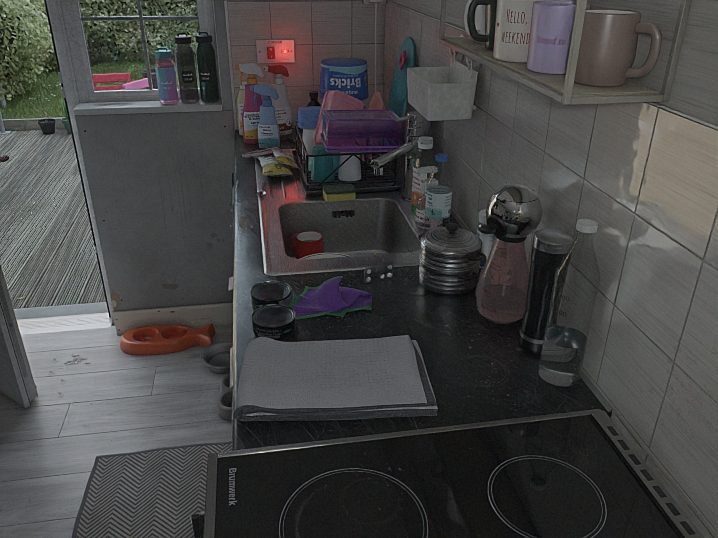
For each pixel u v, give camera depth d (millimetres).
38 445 2222
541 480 867
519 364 1132
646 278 904
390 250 1899
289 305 1290
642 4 880
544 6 906
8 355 2275
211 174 2596
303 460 897
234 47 2389
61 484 2063
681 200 818
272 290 1306
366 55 2487
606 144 981
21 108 6628
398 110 2115
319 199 1847
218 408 2352
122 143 2478
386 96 2509
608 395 1029
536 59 943
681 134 809
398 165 2008
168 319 2850
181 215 2654
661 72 851
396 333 1219
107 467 2124
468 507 824
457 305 1316
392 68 2372
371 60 2499
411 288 1379
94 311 3031
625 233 948
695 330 809
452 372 1109
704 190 775
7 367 2326
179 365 2649
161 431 2291
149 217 2634
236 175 2039
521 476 873
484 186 1514
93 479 2076
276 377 1058
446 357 1150
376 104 2148
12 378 2340
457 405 1030
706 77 768
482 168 1518
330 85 2228
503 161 1388
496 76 1393
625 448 914
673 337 854
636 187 912
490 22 1120
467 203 1644
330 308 1278
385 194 1889
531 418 979
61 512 1962
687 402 835
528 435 947
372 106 2167
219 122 2505
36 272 3388
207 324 2897
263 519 804
